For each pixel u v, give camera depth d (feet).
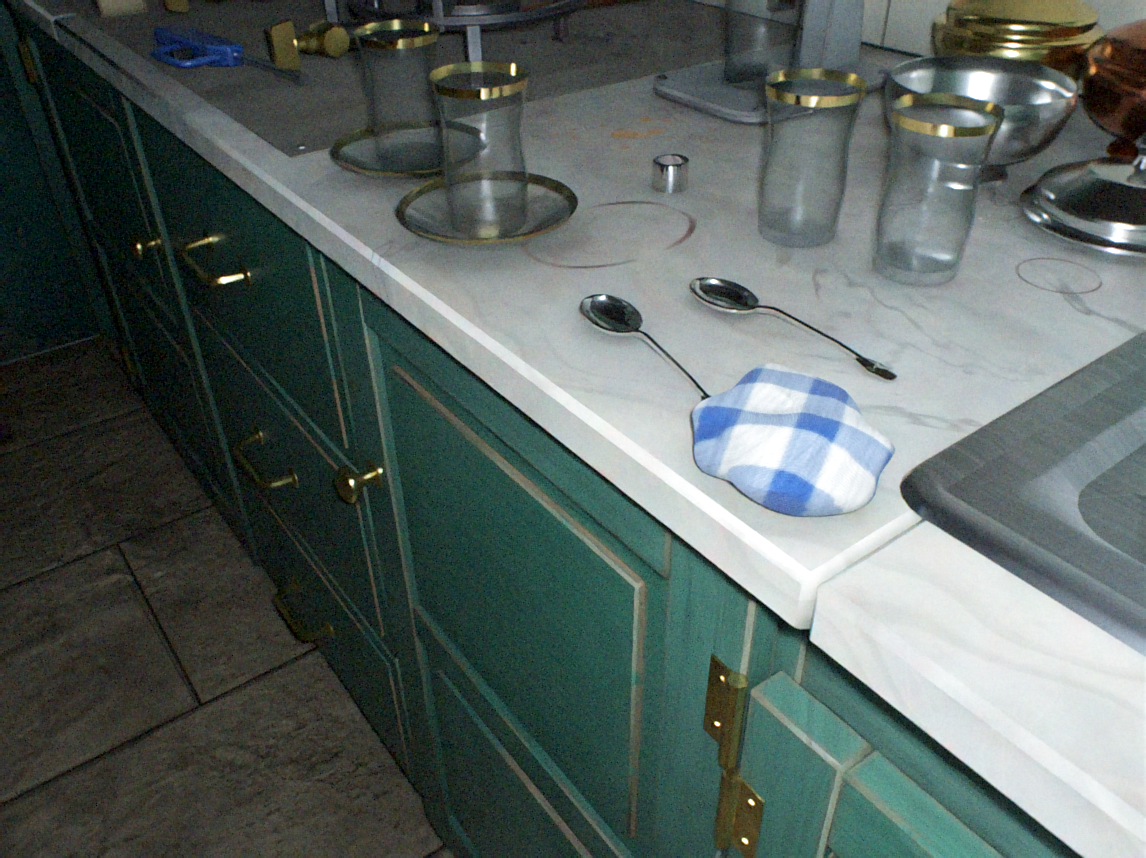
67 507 5.655
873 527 1.185
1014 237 1.872
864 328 1.589
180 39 3.017
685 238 1.886
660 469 1.296
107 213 4.607
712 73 2.724
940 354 1.518
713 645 1.470
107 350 7.164
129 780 4.142
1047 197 1.867
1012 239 1.864
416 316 1.771
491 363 1.586
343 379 2.546
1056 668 1.001
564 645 1.973
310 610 4.043
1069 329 1.576
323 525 3.290
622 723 1.879
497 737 2.638
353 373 2.412
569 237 1.901
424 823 3.955
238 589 5.080
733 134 2.392
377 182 2.159
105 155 4.109
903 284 1.716
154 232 3.788
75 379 6.820
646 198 2.060
